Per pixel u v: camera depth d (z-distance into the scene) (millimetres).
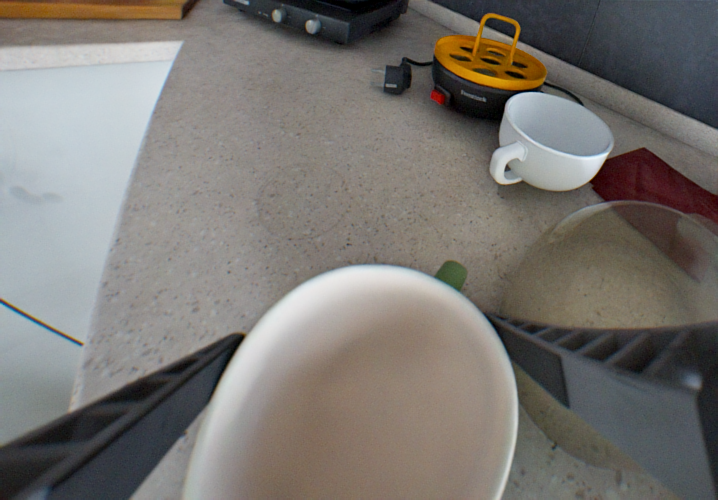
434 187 185
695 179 298
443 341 66
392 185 168
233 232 68
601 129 260
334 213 121
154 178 55
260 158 121
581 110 288
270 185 109
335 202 129
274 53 250
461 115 309
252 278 57
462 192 191
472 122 302
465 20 661
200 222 59
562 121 294
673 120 422
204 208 66
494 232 161
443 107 311
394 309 69
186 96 114
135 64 113
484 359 53
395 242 124
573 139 283
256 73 198
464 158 234
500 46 437
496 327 62
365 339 57
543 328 56
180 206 57
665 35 445
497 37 610
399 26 565
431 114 287
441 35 609
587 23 520
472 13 674
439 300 69
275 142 142
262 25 296
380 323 65
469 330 62
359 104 246
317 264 84
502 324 61
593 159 193
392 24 561
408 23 613
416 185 179
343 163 164
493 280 122
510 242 156
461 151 243
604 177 263
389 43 446
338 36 337
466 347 61
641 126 441
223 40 209
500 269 132
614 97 478
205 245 53
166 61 147
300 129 171
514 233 166
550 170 190
